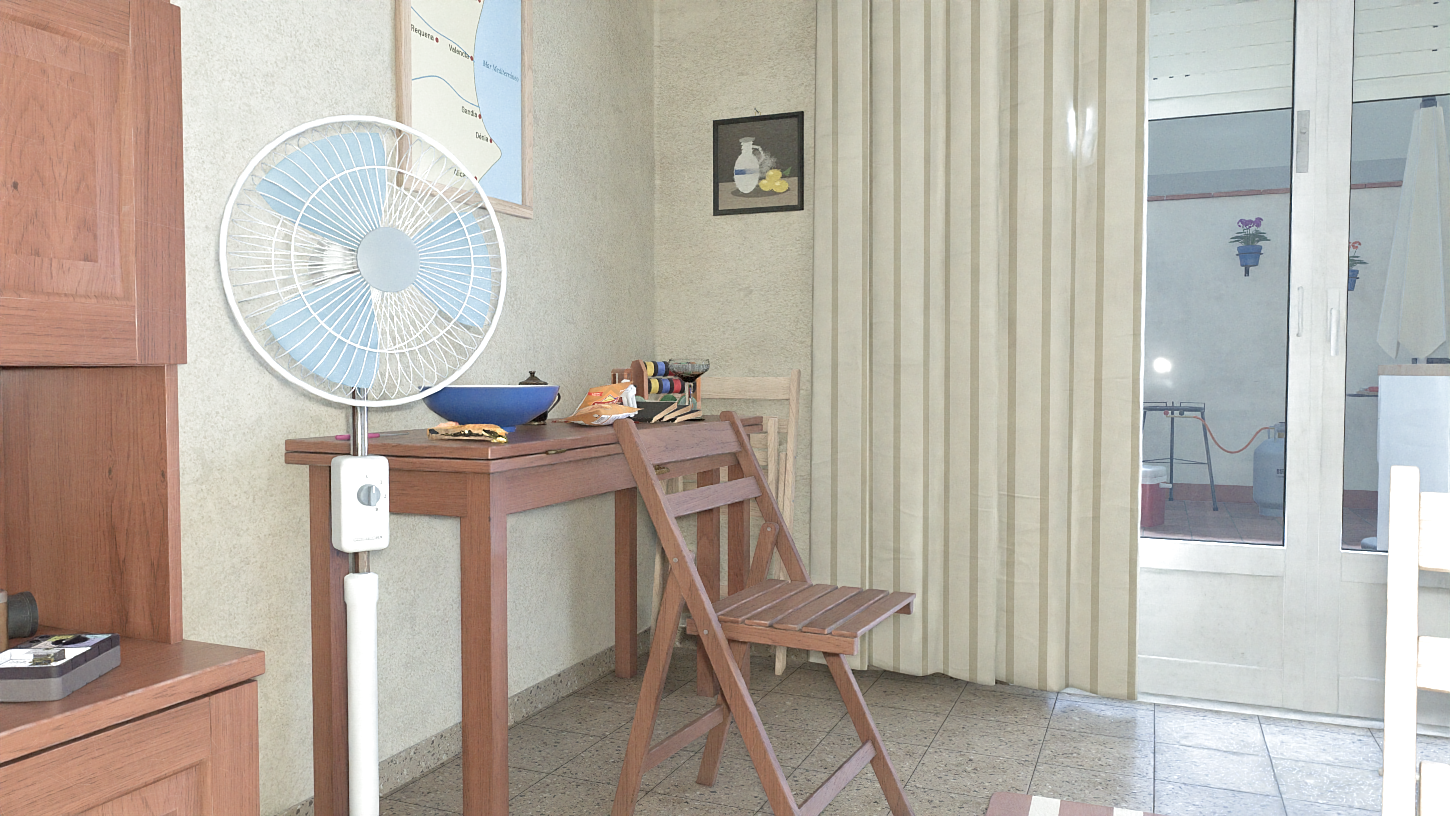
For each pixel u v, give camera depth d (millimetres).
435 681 2363
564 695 2867
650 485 1817
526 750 2453
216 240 1796
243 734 1246
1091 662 2799
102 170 1189
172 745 1156
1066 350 2779
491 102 2518
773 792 1728
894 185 2928
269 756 1921
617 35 3105
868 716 2099
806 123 3148
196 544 1767
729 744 2493
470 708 1801
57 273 1143
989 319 2819
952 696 2861
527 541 2701
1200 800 2169
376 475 1512
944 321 2931
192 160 1749
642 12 3252
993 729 2598
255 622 1886
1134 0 2636
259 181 1879
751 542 3268
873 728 2094
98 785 1075
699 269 3305
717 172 3259
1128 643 2739
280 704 1943
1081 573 2816
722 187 3258
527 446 1826
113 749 1090
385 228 1412
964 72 2821
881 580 3025
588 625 2999
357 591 1509
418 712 2309
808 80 3141
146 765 1126
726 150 3247
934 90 2891
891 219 2940
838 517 3035
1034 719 2672
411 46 2246
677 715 2702
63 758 1040
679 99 3312
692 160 3301
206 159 1774
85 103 1166
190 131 1744
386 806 2138
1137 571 2722
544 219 2752
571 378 2891
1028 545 2834
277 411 1926
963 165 2841
